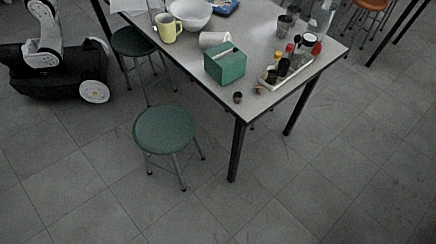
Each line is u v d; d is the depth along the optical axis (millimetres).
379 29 2572
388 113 1944
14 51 1495
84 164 1509
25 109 1687
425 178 1654
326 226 1427
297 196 1511
